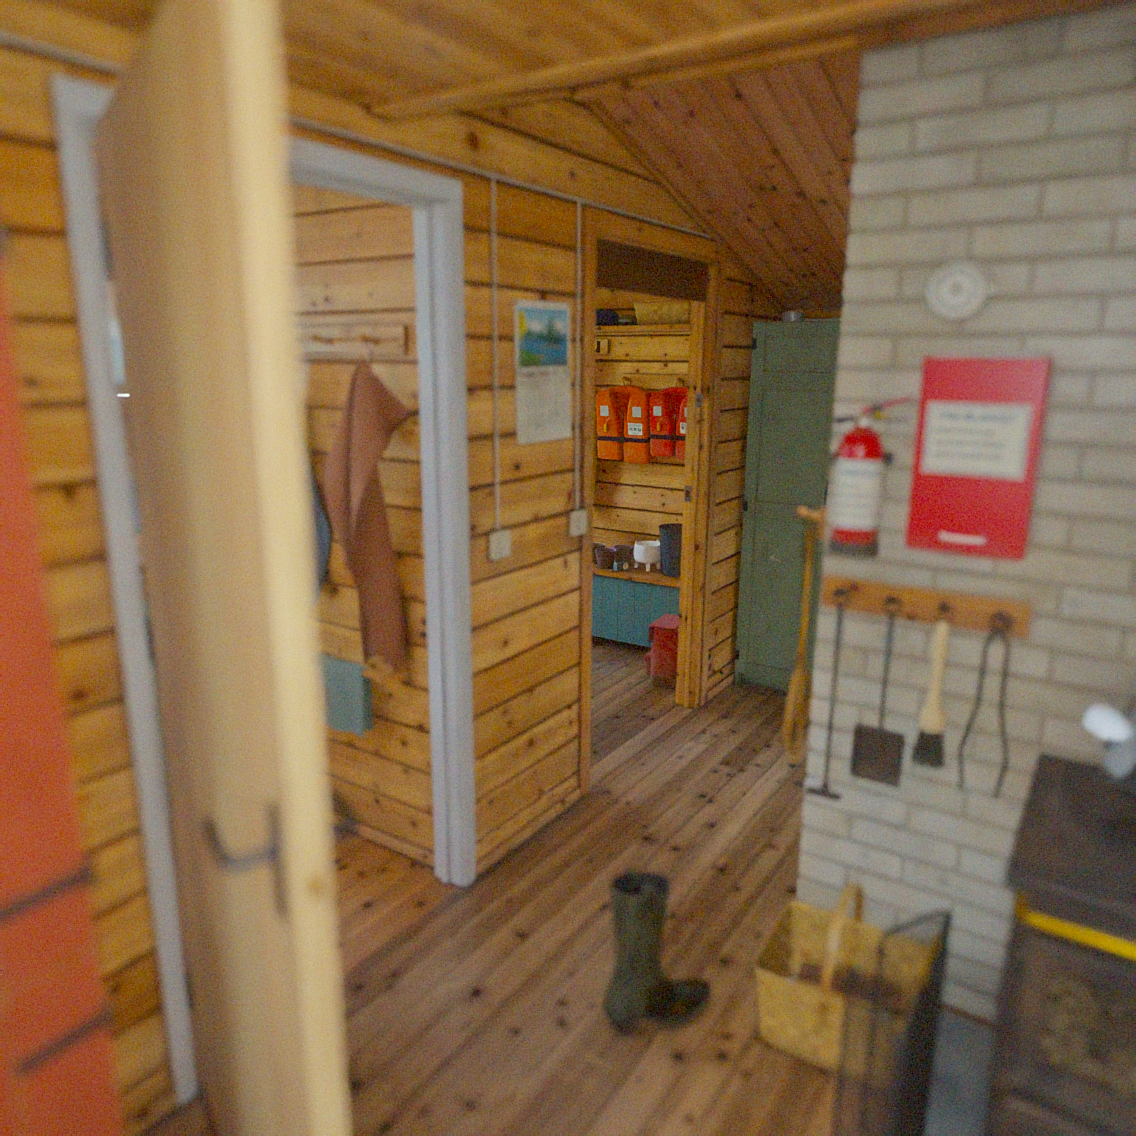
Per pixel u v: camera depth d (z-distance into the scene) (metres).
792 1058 2.013
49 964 1.024
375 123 1.979
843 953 2.207
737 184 3.055
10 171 1.377
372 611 2.535
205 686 1.276
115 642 1.627
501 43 1.566
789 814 3.093
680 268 3.372
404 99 1.895
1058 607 1.871
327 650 2.858
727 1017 2.137
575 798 3.154
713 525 3.879
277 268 0.836
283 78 1.764
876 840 2.198
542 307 2.603
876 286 1.945
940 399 1.845
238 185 0.812
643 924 2.000
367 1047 2.037
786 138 2.701
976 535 1.857
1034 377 1.740
